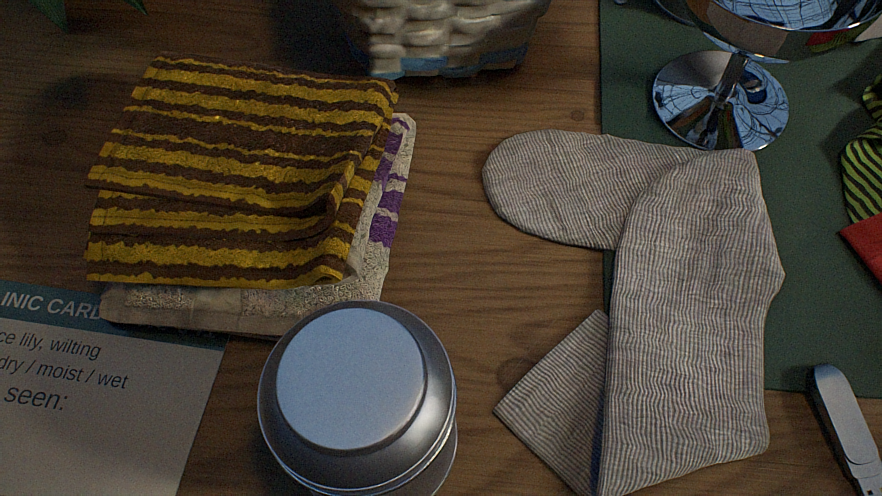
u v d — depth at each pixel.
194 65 0.392
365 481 0.248
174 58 0.396
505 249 0.381
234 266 0.338
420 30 0.387
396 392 0.251
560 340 0.355
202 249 0.342
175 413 0.339
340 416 0.247
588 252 0.379
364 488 0.250
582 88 0.437
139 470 0.326
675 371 0.336
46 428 0.337
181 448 0.331
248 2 0.482
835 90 0.428
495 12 0.381
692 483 0.319
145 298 0.351
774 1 0.378
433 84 0.441
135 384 0.347
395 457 0.249
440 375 0.264
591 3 0.474
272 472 0.325
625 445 0.313
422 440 0.253
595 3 0.474
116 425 0.337
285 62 0.453
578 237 0.379
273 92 0.379
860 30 0.318
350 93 0.375
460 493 0.319
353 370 0.255
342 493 0.256
